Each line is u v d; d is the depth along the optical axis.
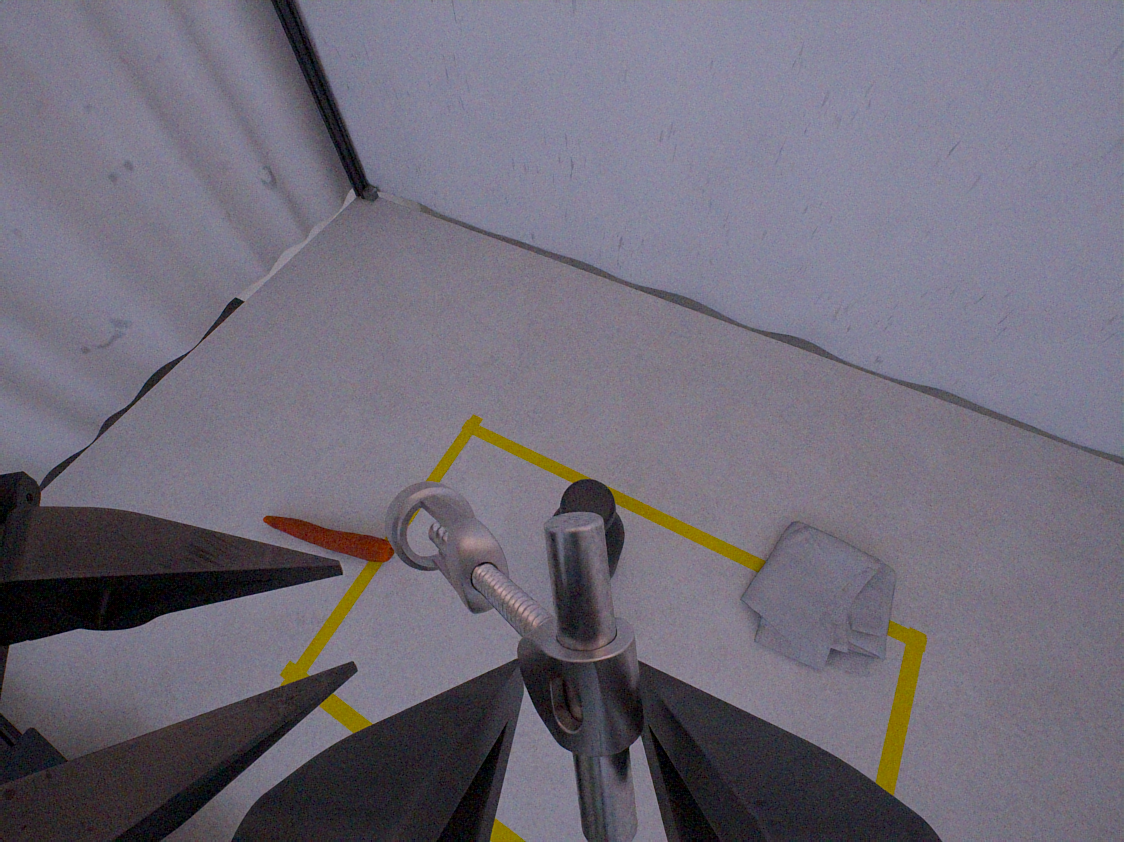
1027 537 0.565
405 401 0.696
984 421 0.636
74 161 0.565
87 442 0.685
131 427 0.699
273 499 0.635
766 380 0.682
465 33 0.598
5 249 0.546
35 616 0.137
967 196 0.469
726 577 0.561
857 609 0.528
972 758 0.471
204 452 0.674
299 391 0.714
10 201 0.525
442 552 0.206
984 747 0.475
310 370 0.731
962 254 0.512
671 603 0.551
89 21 0.526
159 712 0.525
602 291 0.775
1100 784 0.457
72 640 0.565
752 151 0.541
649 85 0.534
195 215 0.701
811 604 0.526
